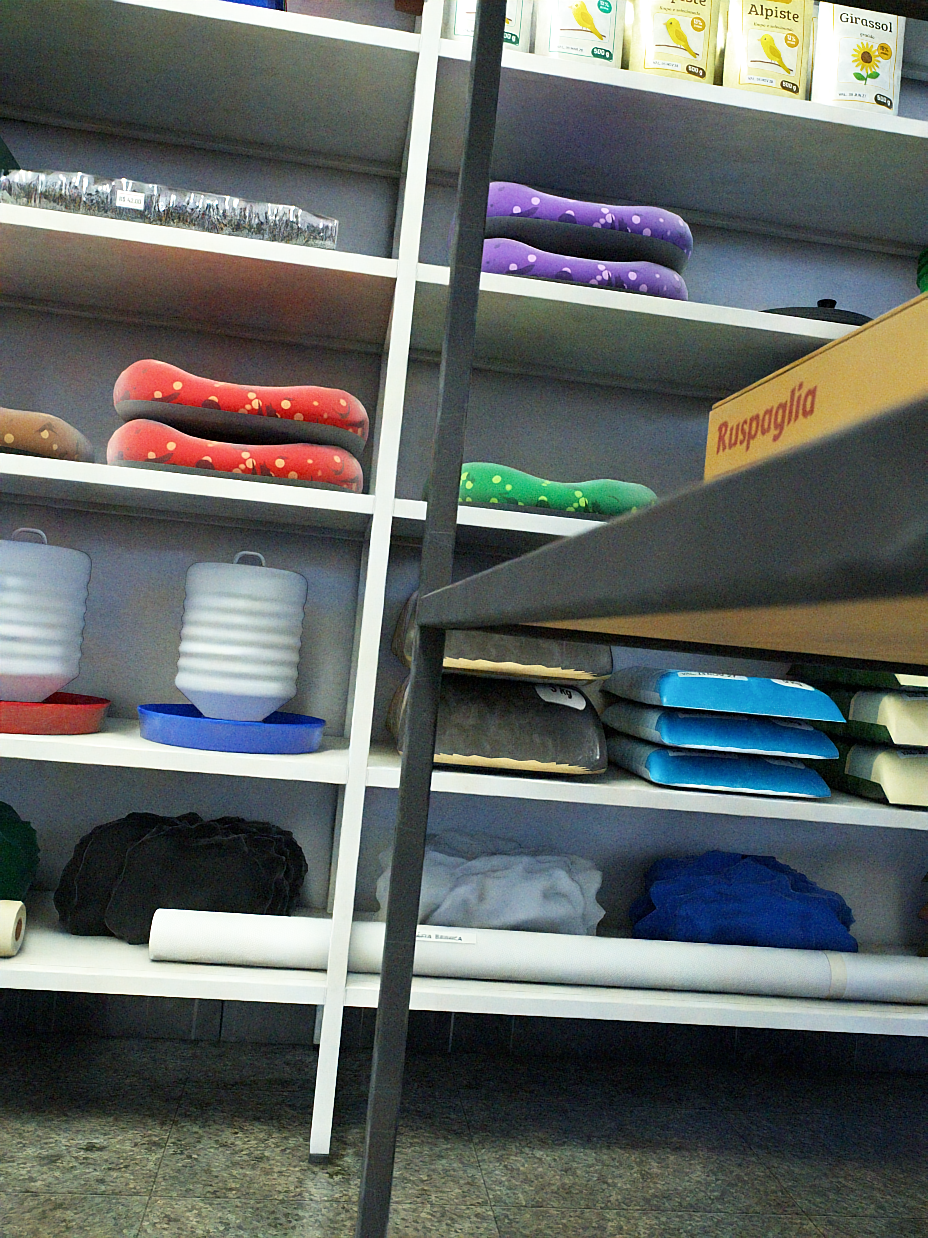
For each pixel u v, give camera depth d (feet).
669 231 5.051
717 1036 6.261
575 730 4.930
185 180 5.997
